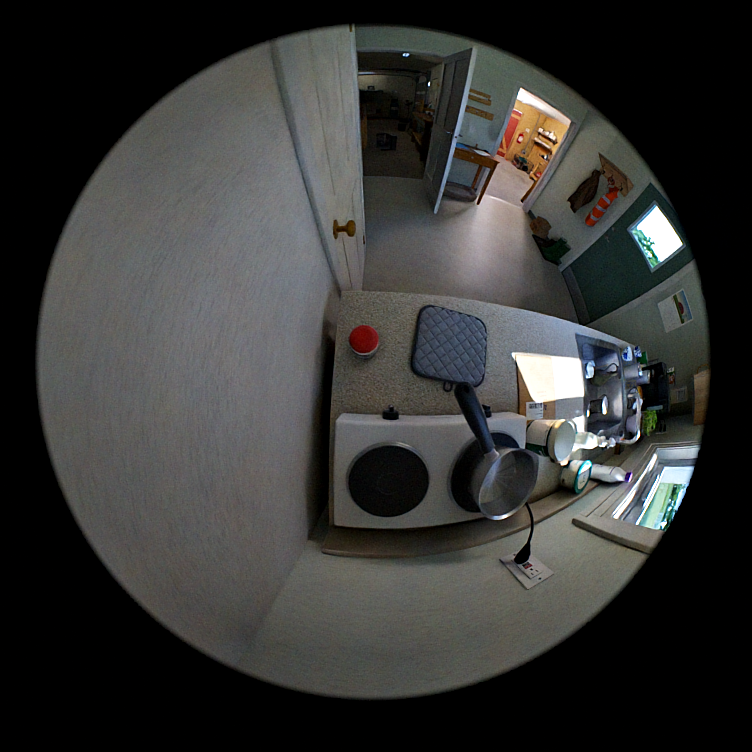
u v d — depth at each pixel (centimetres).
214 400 12.6
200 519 7.6
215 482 10.9
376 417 37.2
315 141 20.2
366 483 30.1
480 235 167.8
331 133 24.5
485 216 178.0
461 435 32.6
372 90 216.9
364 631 7.4
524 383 41.4
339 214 50.5
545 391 40.7
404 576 20.0
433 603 12.3
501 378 42.3
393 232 165.4
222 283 12.6
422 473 30.3
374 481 30.1
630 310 62.8
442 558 23.9
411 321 45.7
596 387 56.6
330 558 24.6
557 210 127.3
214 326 12.4
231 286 13.9
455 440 32.4
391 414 35.2
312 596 13.6
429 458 31.8
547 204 140.6
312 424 40.1
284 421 26.6
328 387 54.9
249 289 16.8
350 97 24.0
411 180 194.9
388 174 199.4
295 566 20.2
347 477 30.9
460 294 148.9
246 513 13.8
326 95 12.6
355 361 43.6
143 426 5.3
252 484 16.4
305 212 26.5
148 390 6.1
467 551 24.4
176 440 7.9
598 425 45.3
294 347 30.3
